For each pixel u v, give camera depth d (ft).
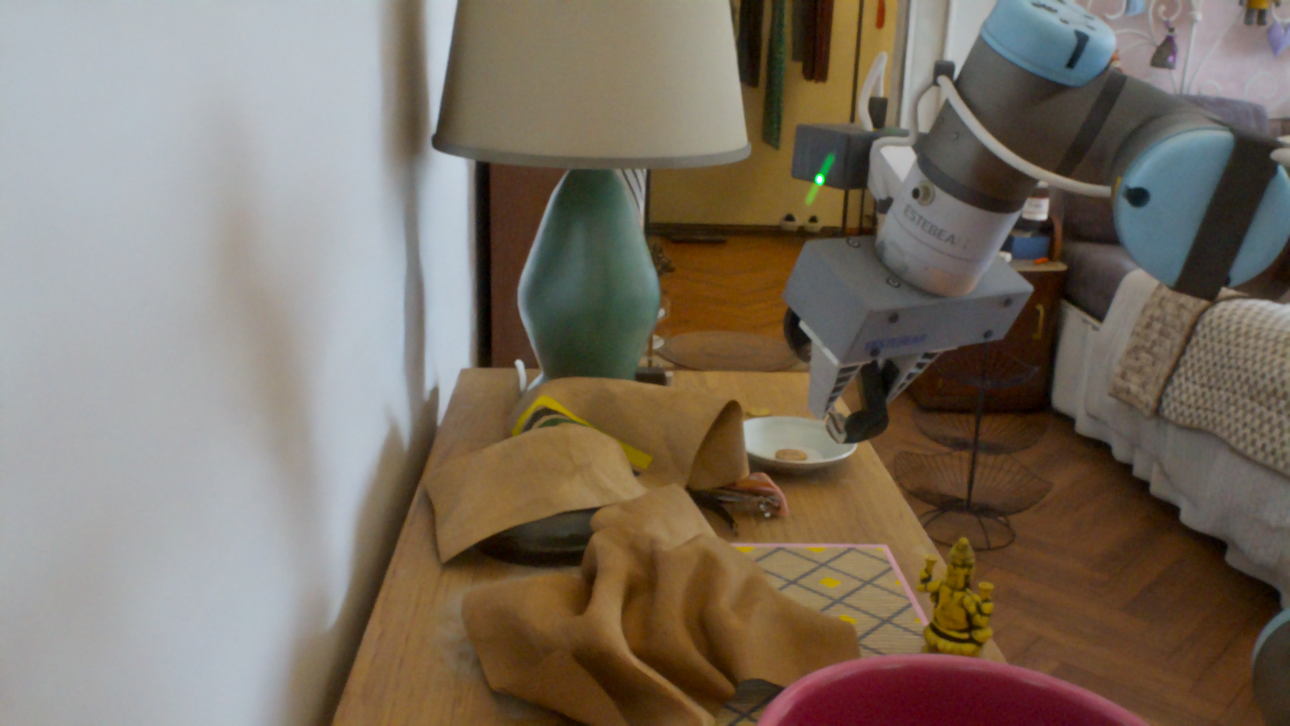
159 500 1.299
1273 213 1.440
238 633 1.604
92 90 1.109
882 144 2.094
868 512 2.738
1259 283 1.540
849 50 19.600
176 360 1.346
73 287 1.074
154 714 1.293
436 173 3.591
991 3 11.690
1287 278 1.515
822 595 2.314
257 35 1.651
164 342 1.307
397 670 2.037
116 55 1.163
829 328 2.080
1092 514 9.236
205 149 1.436
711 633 1.947
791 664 1.955
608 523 2.177
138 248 1.227
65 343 1.059
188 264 1.381
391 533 2.857
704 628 1.969
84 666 1.110
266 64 1.699
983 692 1.336
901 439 10.725
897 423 11.144
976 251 2.034
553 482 2.471
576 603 2.018
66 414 1.064
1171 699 6.753
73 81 1.068
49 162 1.023
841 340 2.058
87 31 1.096
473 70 2.870
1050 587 8.034
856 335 2.027
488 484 2.519
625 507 2.214
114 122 1.161
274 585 1.786
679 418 2.696
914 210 2.038
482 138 2.852
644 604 1.974
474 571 2.397
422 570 2.395
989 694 1.334
